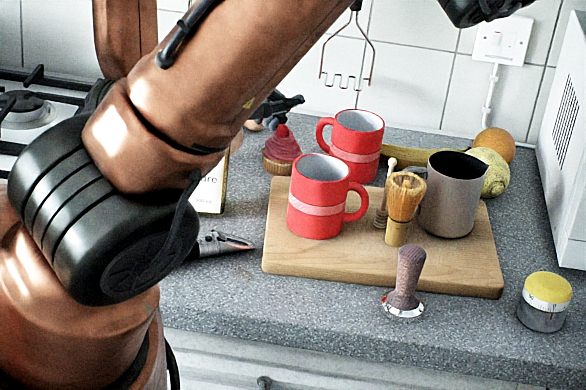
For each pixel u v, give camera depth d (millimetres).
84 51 1765
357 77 1733
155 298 805
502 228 1518
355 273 1344
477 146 1648
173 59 670
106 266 705
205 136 683
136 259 719
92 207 699
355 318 1290
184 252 764
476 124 1754
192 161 694
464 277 1358
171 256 749
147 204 698
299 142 1680
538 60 1683
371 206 1488
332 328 1268
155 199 704
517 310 1332
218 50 659
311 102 1767
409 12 1665
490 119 1746
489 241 1442
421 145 1720
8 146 1527
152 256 728
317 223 1380
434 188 1402
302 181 1357
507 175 1561
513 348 1274
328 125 1745
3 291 762
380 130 1546
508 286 1390
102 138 690
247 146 1648
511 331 1303
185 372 1349
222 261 1365
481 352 1260
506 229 1517
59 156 715
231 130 704
